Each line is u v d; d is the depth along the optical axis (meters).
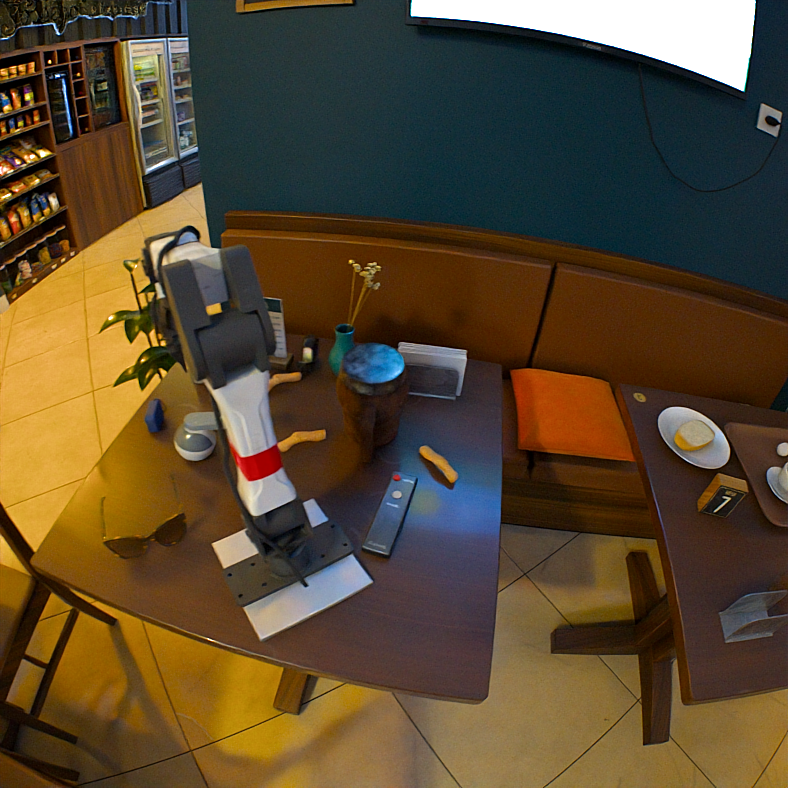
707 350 1.276
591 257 1.253
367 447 0.824
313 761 1.000
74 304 2.865
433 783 0.950
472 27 0.890
